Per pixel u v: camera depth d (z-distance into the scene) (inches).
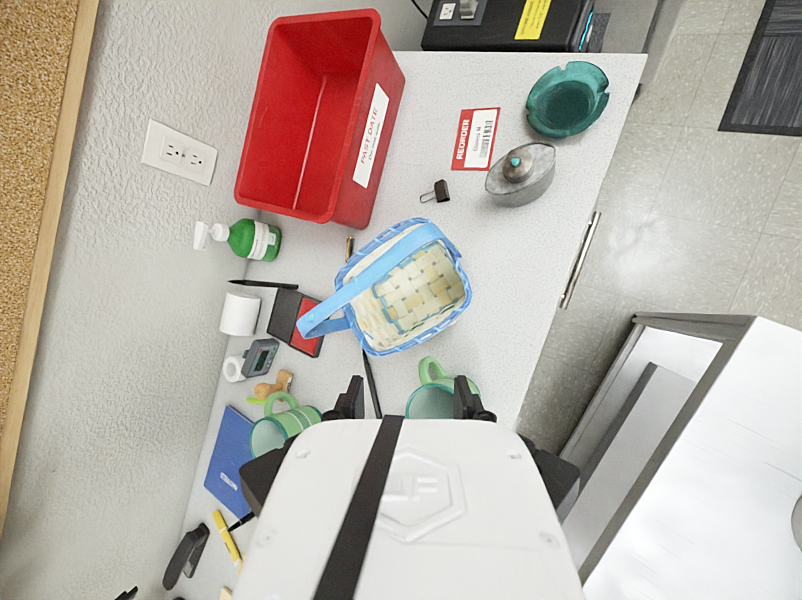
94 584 27.18
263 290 29.05
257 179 24.21
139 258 22.62
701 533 18.75
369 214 24.14
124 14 18.29
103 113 18.82
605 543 21.14
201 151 23.68
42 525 22.64
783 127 41.13
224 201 26.48
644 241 46.97
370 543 3.71
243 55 24.27
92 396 22.79
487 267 20.96
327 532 3.87
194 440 31.23
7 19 14.73
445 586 3.29
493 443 5.38
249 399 29.21
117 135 19.63
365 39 20.99
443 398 21.80
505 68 20.78
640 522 19.94
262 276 29.14
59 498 23.01
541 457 6.27
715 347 39.28
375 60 19.83
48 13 15.66
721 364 18.91
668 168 46.01
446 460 5.02
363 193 22.68
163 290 24.61
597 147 18.56
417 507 4.21
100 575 27.39
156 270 23.77
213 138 24.28
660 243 46.19
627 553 20.17
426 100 22.98
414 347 22.92
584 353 49.77
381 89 21.05
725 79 43.68
